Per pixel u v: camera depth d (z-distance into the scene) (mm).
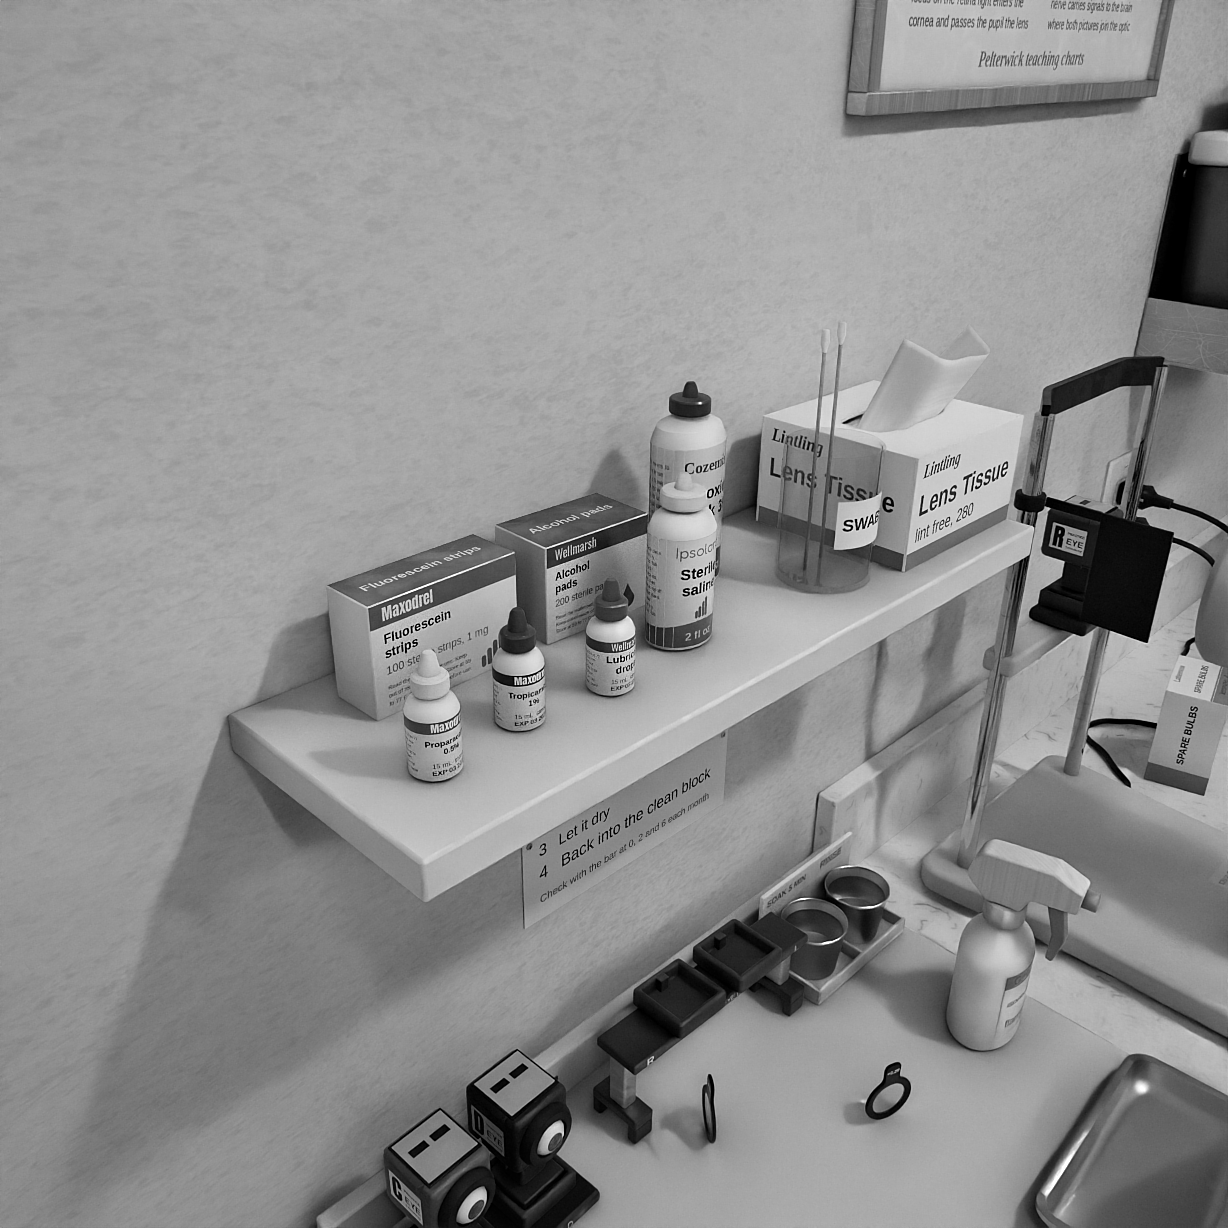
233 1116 666
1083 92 953
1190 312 1191
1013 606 939
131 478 502
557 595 635
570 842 808
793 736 987
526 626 548
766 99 710
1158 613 1531
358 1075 732
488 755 545
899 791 1126
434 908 732
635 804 849
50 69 430
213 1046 639
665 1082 858
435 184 563
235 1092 662
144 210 470
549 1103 724
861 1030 905
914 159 841
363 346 564
